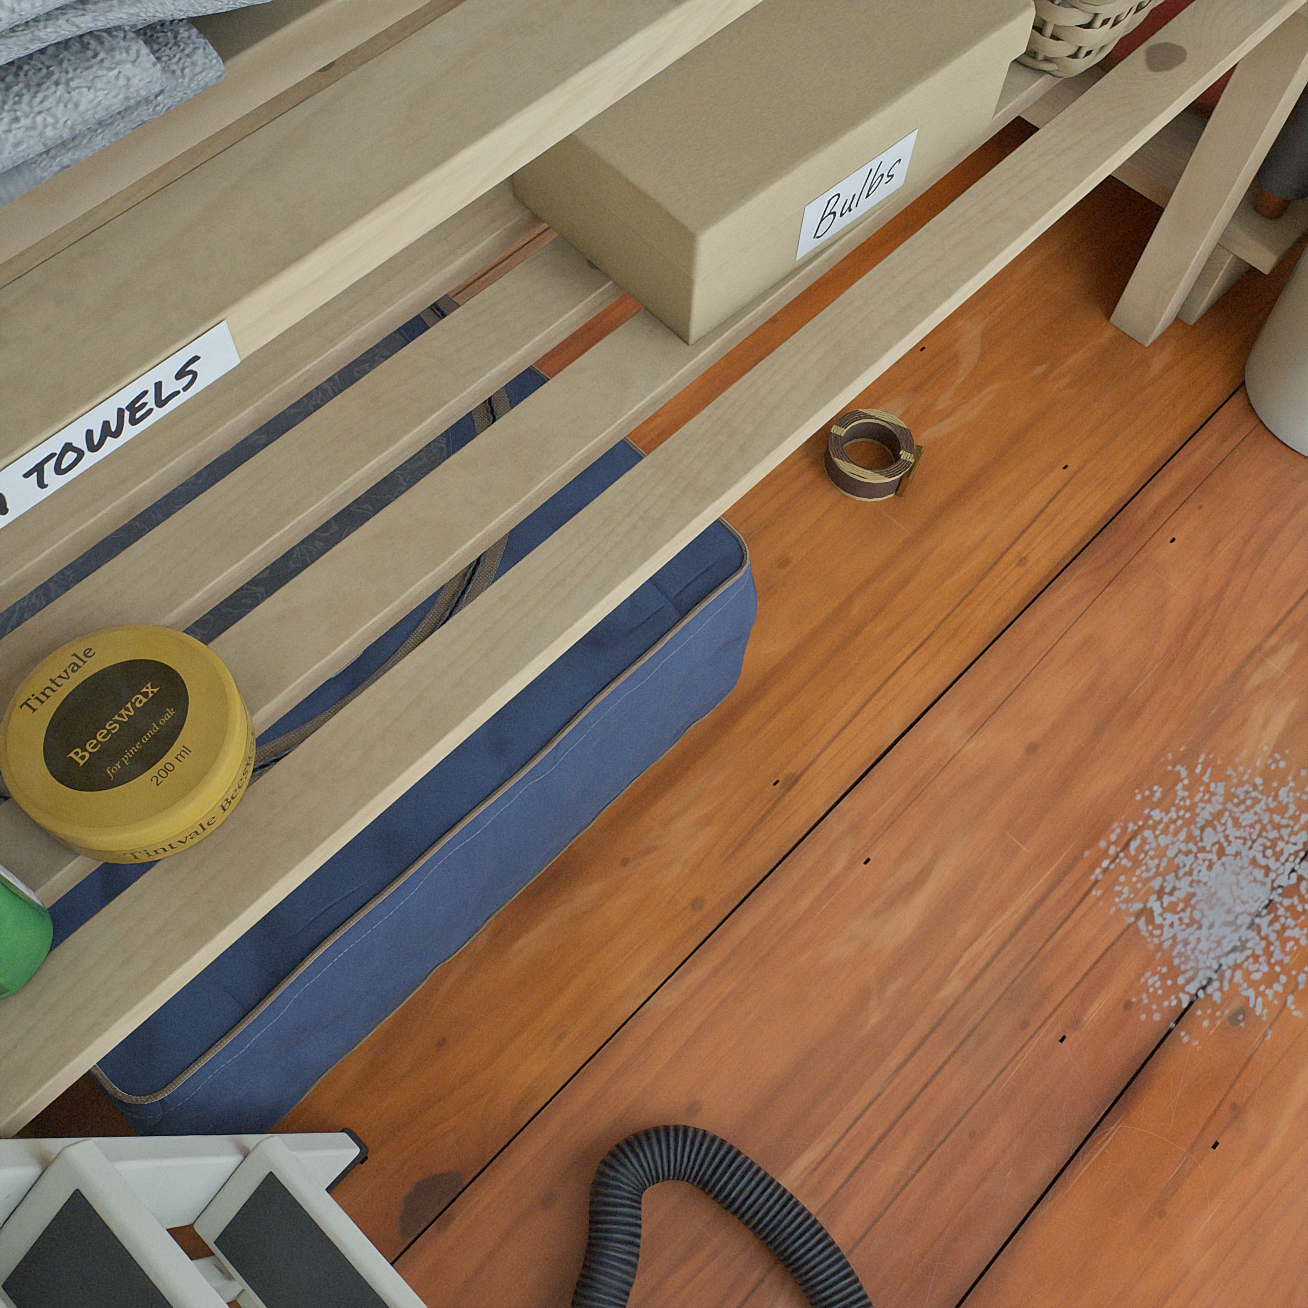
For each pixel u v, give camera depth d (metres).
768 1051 0.954
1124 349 1.257
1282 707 1.093
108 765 0.548
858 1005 0.971
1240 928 1.008
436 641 0.620
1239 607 1.135
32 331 0.316
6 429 0.303
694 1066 0.948
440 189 0.350
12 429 0.303
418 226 0.353
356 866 0.803
